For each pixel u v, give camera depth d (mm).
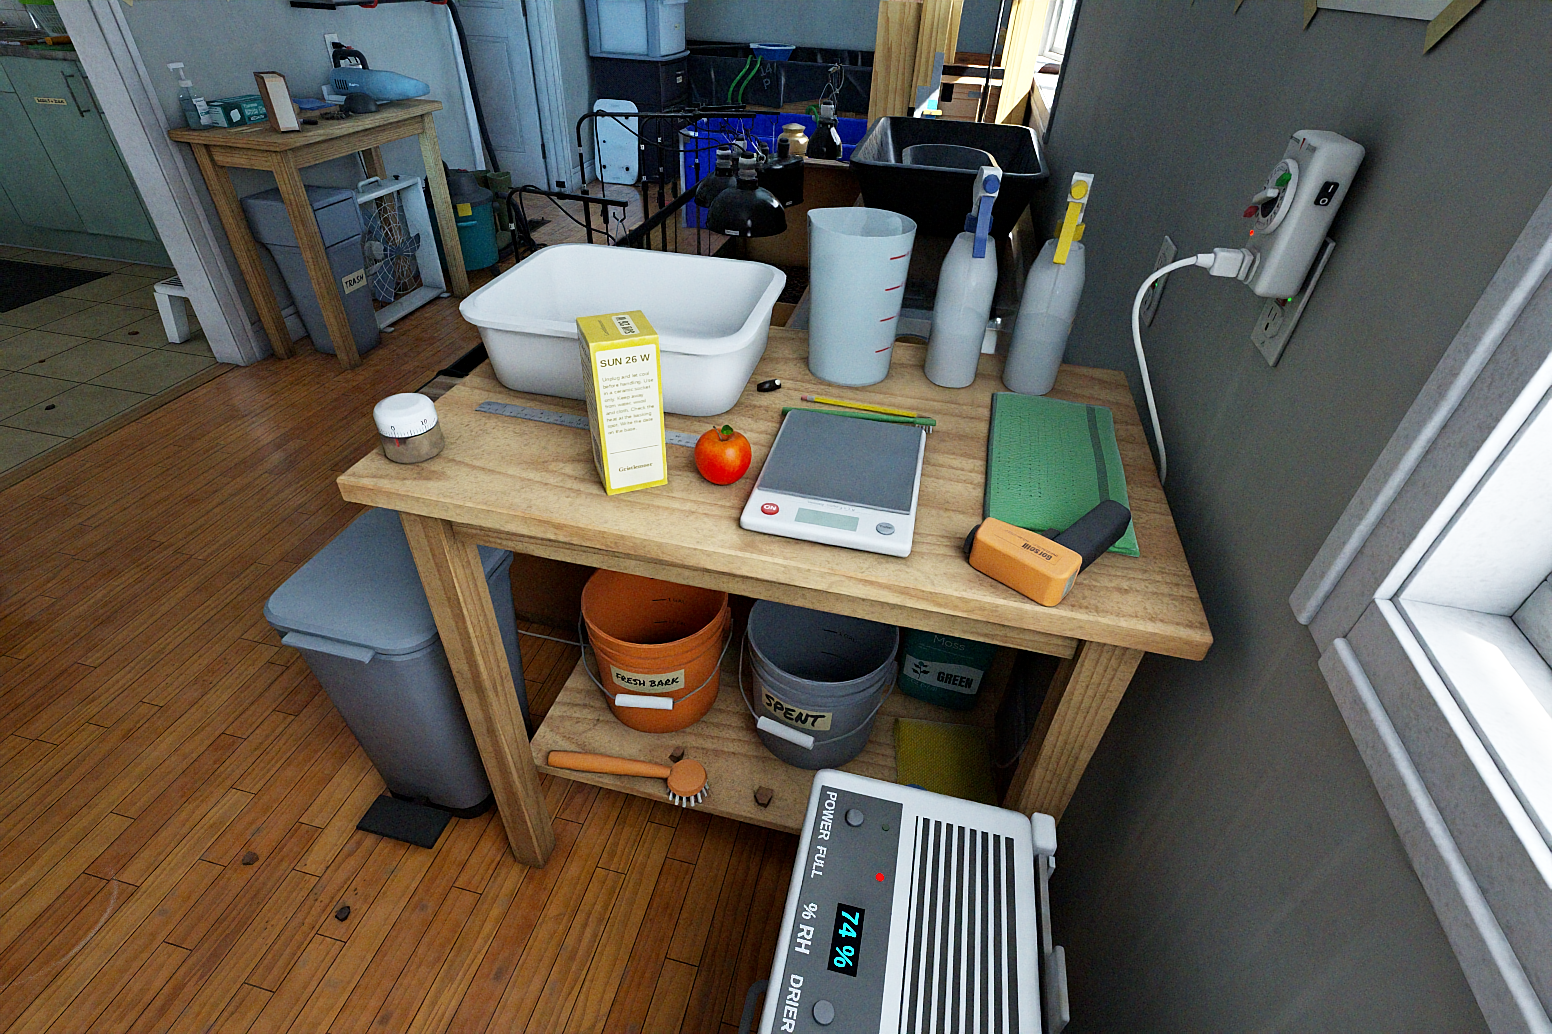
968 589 681
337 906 1248
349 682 1149
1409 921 414
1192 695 736
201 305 2672
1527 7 445
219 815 1370
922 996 637
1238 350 769
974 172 2190
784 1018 621
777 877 1314
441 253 3492
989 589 682
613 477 766
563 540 757
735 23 6089
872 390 991
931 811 779
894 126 2933
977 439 898
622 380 707
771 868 1327
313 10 2827
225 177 2486
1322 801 508
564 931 1229
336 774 1445
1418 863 392
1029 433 894
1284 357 669
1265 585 633
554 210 4603
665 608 1371
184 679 1616
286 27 2728
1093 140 1805
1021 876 727
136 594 1817
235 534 2012
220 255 2609
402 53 3304
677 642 1120
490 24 4403
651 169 5175
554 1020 1127
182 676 1622
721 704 1318
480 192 3449
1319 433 590
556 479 799
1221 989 593
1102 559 723
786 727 1131
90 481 2182
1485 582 446
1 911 1223
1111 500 730
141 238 3447
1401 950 416
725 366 869
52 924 1210
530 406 924
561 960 1194
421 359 2895
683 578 820
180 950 1186
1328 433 578
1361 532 491
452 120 3703
